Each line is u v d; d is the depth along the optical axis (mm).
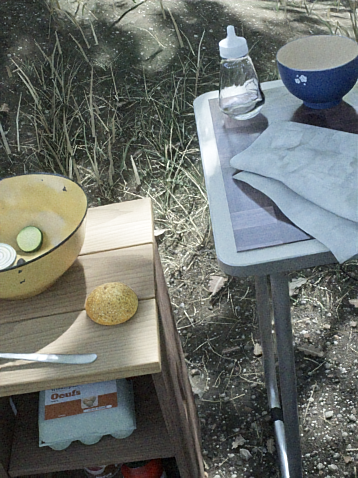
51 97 2191
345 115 1141
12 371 1063
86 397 1254
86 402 1245
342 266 1880
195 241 1974
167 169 2012
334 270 1884
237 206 1002
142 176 2068
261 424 1585
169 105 2139
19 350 1095
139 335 1080
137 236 1266
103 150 2115
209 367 1745
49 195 1272
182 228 1996
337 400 1610
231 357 1757
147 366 1039
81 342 1088
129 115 2167
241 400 1655
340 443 1521
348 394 1618
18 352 1092
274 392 1598
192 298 1888
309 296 1848
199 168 2081
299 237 931
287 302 1014
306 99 1143
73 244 1133
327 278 1863
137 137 2133
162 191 2051
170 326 1347
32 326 1132
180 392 1393
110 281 1185
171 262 1950
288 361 1069
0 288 1106
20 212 1291
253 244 935
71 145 2123
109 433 1236
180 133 2138
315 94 1124
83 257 1245
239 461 1529
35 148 2121
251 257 921
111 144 2123
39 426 1232
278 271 958
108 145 2122
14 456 1268
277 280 989
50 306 1161
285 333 1040
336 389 1635
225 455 1546
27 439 1294
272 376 1582
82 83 2218
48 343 1097
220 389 1690
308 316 1809
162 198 2041
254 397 1656
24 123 2147
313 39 1194
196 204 2028
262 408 1628
